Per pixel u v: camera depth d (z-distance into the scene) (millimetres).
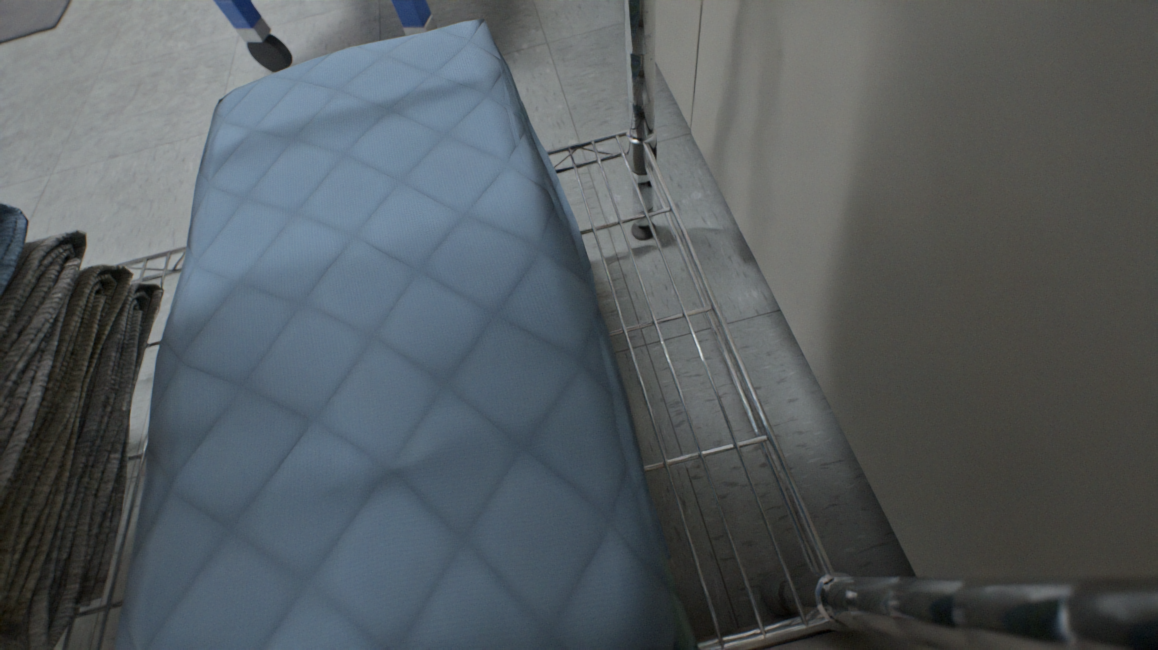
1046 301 187
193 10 1091
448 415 216
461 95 324
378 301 253
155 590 197
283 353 243
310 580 192
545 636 174
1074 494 196
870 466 350
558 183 306
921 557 316
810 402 493
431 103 322
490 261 253
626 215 642
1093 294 169
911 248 252
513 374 220
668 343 545
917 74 219
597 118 741
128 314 430
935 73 210
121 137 886
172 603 194
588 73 796
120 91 964
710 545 443
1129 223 153
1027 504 220
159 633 190
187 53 1002
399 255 265
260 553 198
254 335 250
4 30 1156
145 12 1119
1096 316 170
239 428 225
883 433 322
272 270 272
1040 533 217
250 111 352
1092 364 176
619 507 188
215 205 308
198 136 856
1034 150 176
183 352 254
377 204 286
